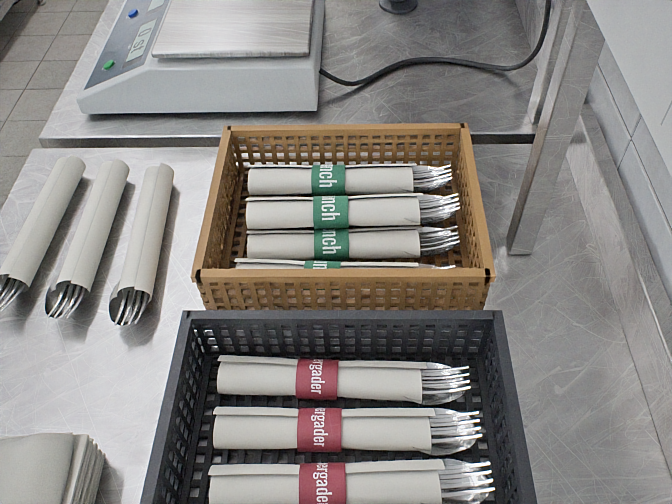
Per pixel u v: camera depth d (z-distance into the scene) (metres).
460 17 0.951
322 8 0.917
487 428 0.512
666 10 0.288
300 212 0.615
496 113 0.795
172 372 0.481
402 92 0.831
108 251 0.662
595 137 0.669
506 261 0.637
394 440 0.486
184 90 0.777
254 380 0.521
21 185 0.734
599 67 0.715
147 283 0.601
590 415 0.525
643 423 0.519
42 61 2.528
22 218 0.699
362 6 0.982
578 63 0.462
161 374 0.564
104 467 0.509
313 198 0.621
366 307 0.585
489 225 0.670
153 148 0.771
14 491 0.434
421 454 0.502
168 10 0.812
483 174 0.722
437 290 0.561
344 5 0.986
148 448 0.518
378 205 0.613
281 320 0.512
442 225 0.672
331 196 0.624
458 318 0.505
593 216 0.651
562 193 0.698
